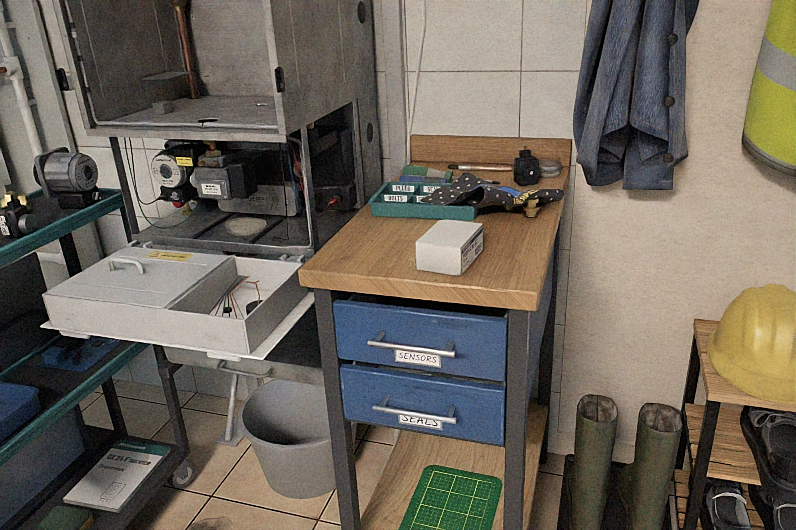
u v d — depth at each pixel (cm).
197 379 202.3
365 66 136.2
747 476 128.5
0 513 139.7
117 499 146.9
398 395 103.1
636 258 143.7
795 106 113.0
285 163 160.5
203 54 140.2
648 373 154.4
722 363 125.0
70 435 156.8
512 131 140.0
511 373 95.1
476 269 93.9
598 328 153.6
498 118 139.7
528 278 90.4
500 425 99.4
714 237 136.6
